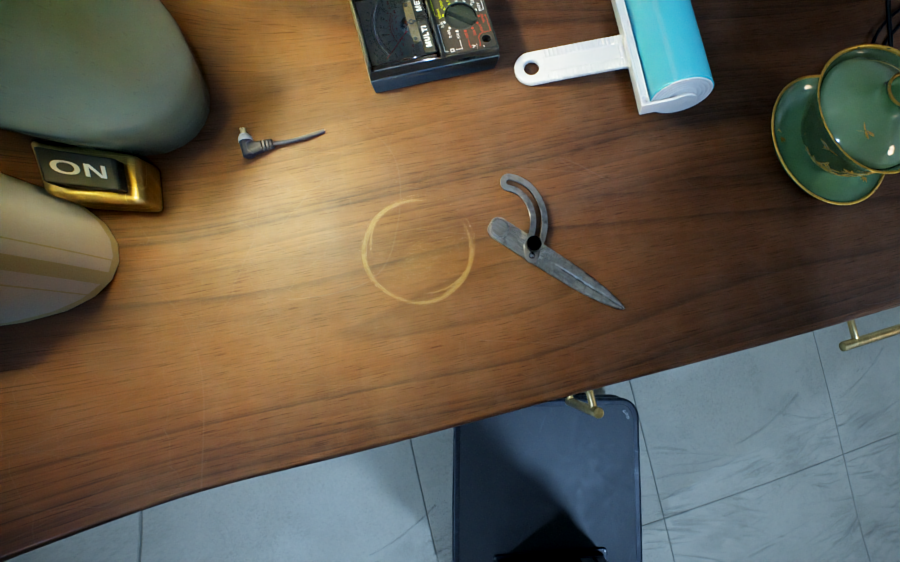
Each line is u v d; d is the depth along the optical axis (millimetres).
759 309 388
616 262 372
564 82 382
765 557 1297
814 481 1349
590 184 376
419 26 335
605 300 363
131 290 311
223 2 344
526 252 355
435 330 342
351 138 348
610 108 387
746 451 1323
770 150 408
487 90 370
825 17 437
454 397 339
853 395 1403
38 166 300
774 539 1308
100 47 256
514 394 347
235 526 1084
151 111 277
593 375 358
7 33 242
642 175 385
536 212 366
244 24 344
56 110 263
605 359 362
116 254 312
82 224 301
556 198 370
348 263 338
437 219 352
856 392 1406
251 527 1089
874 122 333
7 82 252
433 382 338
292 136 341
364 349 333
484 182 361
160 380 308
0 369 300
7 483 296
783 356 1376
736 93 409
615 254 373
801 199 408
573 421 1002
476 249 354
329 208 340
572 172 375
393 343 336
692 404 1312
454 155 360
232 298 321
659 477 1272
